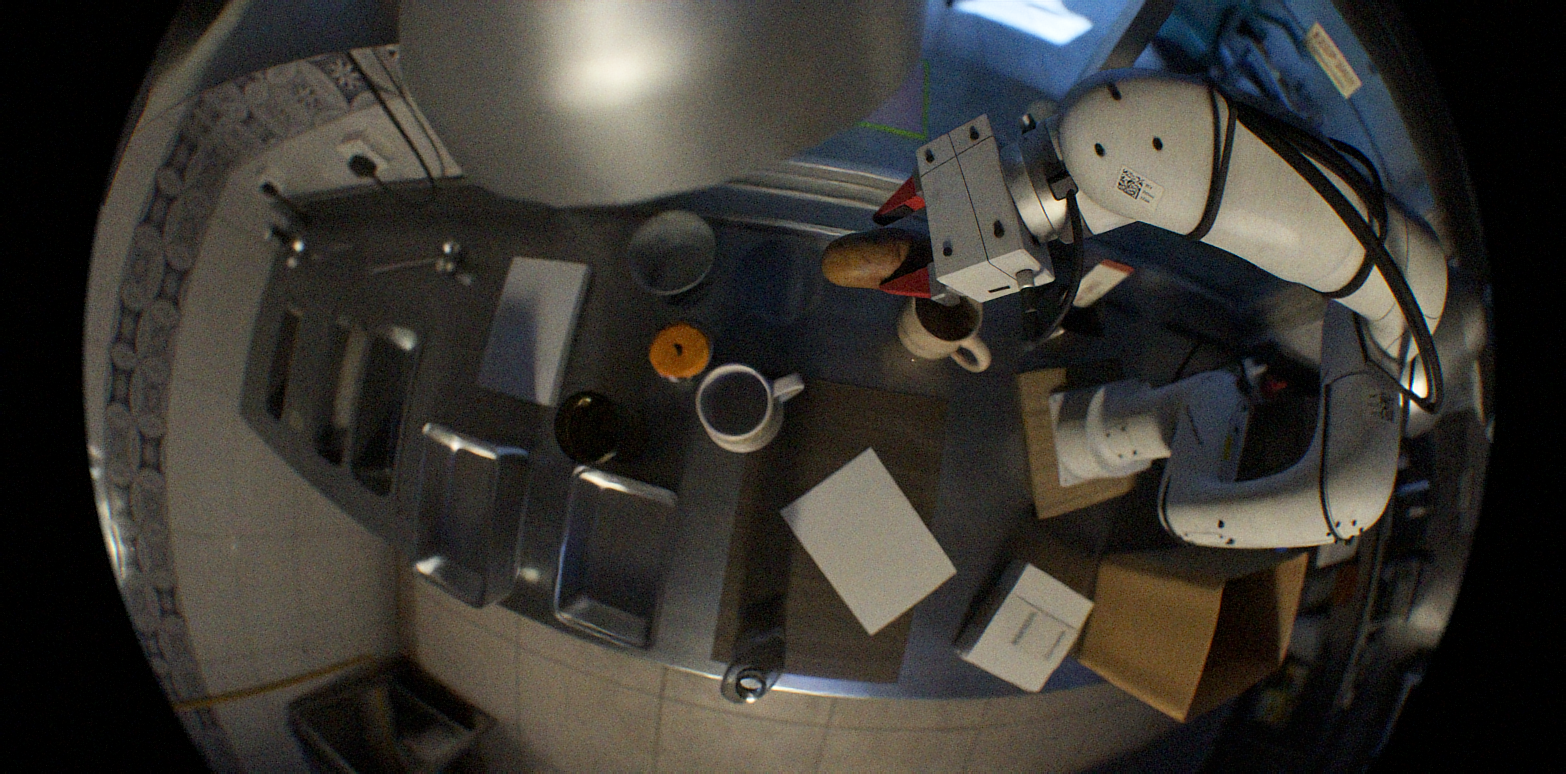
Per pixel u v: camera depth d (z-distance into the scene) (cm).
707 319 58.8
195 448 33.8
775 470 54.4
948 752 117.7
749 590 51.1
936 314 58.4
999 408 56.4
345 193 54.4
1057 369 56.0
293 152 39.2
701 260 60.6
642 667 126.2
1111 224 20.2
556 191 9.0
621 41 5.9
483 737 112.9
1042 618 45.7
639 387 56.7
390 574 123.3
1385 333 7.4
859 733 121.0
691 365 54.0
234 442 51.4
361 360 56.8
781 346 58.0
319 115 32.4
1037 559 51.8
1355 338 10.5
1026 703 121.4
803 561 51.9
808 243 61.2
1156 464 54.3
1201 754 100.0
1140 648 36.3
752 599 50.8
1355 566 69.1
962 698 47.5
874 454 54.7
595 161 8.2
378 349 59.3
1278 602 28.7
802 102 8.4
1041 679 43.7
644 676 125.4
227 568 38.1
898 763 117.2
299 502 78.7
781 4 6.2
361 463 55.6
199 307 35.5
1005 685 47.6
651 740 119.0
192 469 31.4
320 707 55.6
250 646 36.1
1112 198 15.6
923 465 54.5
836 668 48.7
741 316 58.9
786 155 9.6
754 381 55.7
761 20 6.3
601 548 52.1
